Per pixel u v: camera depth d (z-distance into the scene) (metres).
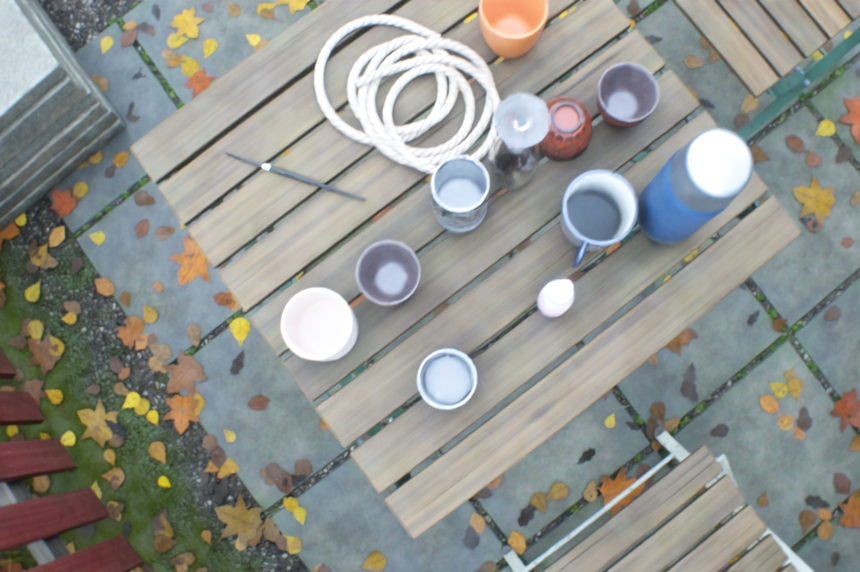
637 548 1.373
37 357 1.898
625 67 1.123
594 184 1.136
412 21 1.204
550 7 1.200
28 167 1.806
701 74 1.927
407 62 1.177
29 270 1.923
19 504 1.473
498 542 1.824
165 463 1.862
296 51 1.204
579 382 1.139
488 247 1.163
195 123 1.197
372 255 1.125
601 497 1.828
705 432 1.836
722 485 1.380
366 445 1.138
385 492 1.844
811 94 1.914
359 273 1.102
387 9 1.208
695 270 1.150
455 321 1.153
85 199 1.939
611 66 1.115
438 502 1.126
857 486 1.810
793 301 1.862
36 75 1.602
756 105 1.914
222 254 1.174
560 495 1.829
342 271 1.166
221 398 1.877
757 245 1.152
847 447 1.821
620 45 1.190
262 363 1.884
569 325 1.148
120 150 1.949
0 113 1.596
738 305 1.866
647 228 1.122
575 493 1.832
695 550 1.368
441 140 1.182
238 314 1.896
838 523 1.798
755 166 1.900
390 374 1.148
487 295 1.156
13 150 1.720
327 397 1.163
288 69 1.201
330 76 1.198
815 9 1.465
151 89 1.963
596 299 1.150
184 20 1.979
